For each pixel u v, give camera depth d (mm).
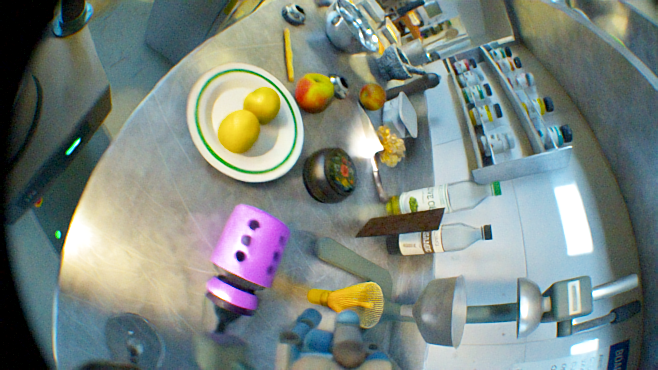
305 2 444
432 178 621
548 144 396
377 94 512
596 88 252
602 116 267
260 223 198
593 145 336
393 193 606
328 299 277
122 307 103
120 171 130
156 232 159
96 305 77
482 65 732
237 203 249
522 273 365
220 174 236
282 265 284
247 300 175
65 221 221
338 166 343
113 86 490
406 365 394
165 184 175
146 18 556
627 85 136
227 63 255
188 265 181
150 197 159
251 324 221
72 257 67
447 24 5963
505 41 661
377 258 479
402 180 677
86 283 75
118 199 126
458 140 649
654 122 91
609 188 276
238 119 225
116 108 524
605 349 140
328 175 324
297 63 385
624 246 205
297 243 315
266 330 235
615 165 257
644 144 133
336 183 334
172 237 173
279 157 300
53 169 76
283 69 351
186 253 183
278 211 299
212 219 218
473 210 516
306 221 338
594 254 260
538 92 511
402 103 607
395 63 677
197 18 571
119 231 122
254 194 272
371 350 164
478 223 492
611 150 264
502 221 452
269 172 279
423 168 660
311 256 331
